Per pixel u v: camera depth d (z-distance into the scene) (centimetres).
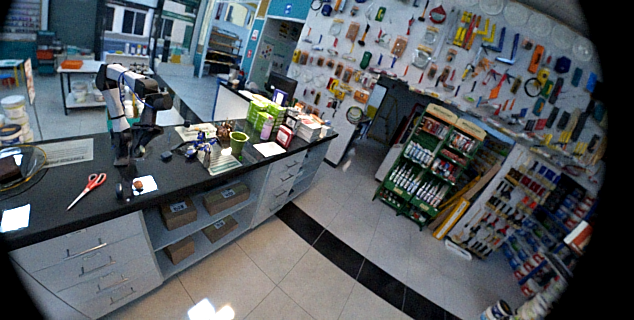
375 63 283.8
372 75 290.1
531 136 149.7
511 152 175.0
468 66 188.0
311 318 106.1
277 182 153.3
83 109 210.8
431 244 221.4
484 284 155.8
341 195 279.0
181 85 495.3
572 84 106.4
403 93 616.7
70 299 35.5
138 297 76.4
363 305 123.6
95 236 43.3
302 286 130.5
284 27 468.0
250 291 113.9
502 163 191.7
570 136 116.1
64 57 241.8
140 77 54.9
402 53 255.5
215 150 105.5
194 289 99.5
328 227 207.2
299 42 364.2
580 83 99.3
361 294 133.9
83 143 61.8
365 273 157.2
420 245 214.9
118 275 56.3
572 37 95.1
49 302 27.1
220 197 119.0
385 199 282.9
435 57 223.1
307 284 133.4
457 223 227.6
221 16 646.3
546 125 137.9
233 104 257.2
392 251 194.3
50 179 39.1
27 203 27.5
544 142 137.9
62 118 169.9
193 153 87.9
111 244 50.0
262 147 127.9
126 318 61.8
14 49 166.1
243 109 244.9
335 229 207.2
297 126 161.6
